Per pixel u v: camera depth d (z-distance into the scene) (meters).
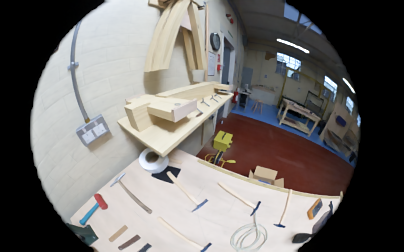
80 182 0.198
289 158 1.361
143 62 0.365
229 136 1.647
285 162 1.301
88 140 0.237
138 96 0.413
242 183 0.393
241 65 2.691
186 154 0.561
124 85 0.344
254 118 2.766
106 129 0.309
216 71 1.133
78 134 0.190
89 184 0.250
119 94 0.342
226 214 0.271
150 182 0.394
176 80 0.629
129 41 0.233
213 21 0.570
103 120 0.286
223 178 0.426
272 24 1.140
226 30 0.878
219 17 0.591
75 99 0.161
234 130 2.195
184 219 0.258
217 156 1.264
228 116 2.797
